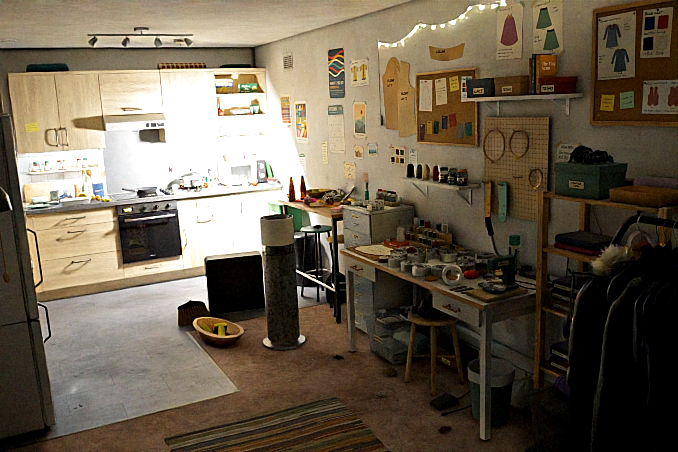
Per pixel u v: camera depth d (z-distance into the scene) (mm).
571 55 3152
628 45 2841
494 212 3796
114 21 4572
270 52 6636
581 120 3153
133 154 6600
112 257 6112
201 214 6471
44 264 5825
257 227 6789
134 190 6416
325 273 6136
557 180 2928
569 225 3315
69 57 6168
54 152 5977
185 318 5115
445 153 4188
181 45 6471
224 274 5263
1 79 5916
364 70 4971
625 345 1911
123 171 6579
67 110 5938
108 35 4888
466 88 3886
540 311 3099
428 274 3540
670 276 1879
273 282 4444
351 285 4315
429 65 4213
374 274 3920
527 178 3512
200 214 6466
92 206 5913
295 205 5381
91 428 3475
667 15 2651
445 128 4123
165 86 6336
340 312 5003
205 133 6608
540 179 3381
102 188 6316
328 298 5468
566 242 2960
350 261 4187
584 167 2776
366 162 5140
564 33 3172
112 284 6215
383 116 4815
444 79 4068
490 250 3911
